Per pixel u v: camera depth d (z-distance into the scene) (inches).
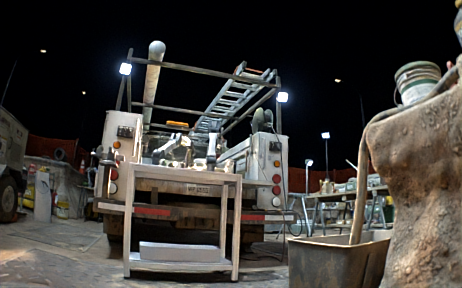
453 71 24.42
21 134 116.53
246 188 112.51
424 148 25.46
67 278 46.09
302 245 46.70
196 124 206.70
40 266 47.52
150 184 100.93
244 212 99.67
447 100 22.10
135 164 67.86
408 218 28.47
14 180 98.24
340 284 34.91
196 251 70.22
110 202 84.49
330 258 38.64
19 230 81.55
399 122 30.23
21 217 118.68
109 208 83.84
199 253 70.35
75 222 179.89
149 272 72.18
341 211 298.49
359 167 39.18
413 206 28.27
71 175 254.74
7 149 99.18
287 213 105.44
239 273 82.01
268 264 99.78
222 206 85.60
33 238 75.46
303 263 45.43
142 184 99.87
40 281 38.58
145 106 161.87
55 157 251.25
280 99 126.25
